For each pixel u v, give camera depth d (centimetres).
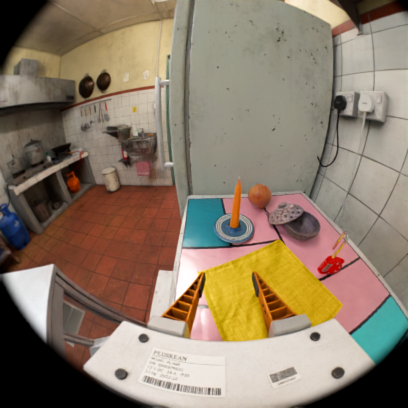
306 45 30.3
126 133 165.0
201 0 21.7
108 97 143.7
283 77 35.6
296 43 30.1
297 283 18.2
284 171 50.1
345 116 36.8
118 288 62.0
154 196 183.7
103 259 79.7
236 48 30.8
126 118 162.7
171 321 5.4
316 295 15.1
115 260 83.1
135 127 170.6
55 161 114.4
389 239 18.8
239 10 24.5
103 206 146.0
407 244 12.6
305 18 25.0
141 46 121.5
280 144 45.3
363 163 31.3
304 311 13.0
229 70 33.8
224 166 46.5
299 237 25.7
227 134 42.1
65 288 11.6
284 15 25.1
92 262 72.6
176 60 30.7
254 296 17.0
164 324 5.0
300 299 15.1
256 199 37.6
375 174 26.6
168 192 196.7
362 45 19.3
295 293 16.4
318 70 34.4
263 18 26.0
